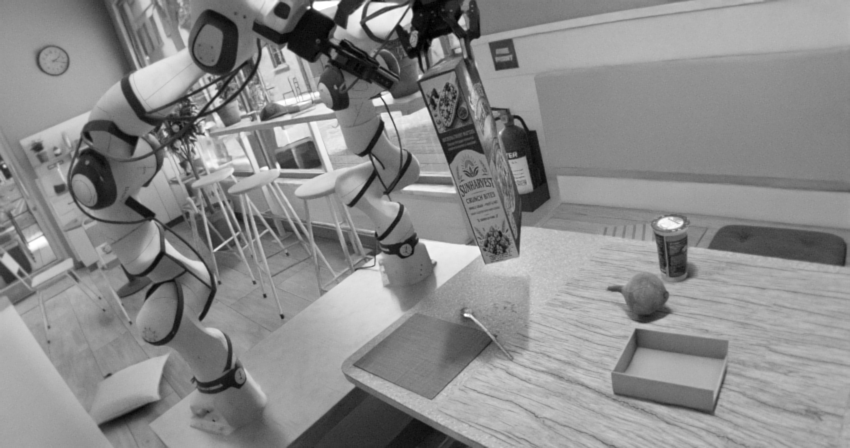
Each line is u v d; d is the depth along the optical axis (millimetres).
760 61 1261
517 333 899
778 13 1206
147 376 2441
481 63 2042
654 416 638
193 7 695
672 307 826
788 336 673
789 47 1227
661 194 1718
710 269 883
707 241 1489
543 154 2057
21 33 4647
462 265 1591
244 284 3455
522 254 1154
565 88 1770
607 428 648
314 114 2508
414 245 1556
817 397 566
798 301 729
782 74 1233
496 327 936
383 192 1476
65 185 5078
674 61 1474
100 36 5204
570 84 1748
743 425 573
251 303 3143
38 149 4804
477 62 2053
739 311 759
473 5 751
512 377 800
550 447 651
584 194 1961
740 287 810
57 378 1682
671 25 1437
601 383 727
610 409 676
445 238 2799
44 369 1637
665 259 873
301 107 2845
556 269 1054
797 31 1194
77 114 5173
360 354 983
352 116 1339
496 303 1007
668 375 689
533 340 868
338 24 717
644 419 640
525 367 812
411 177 1478
